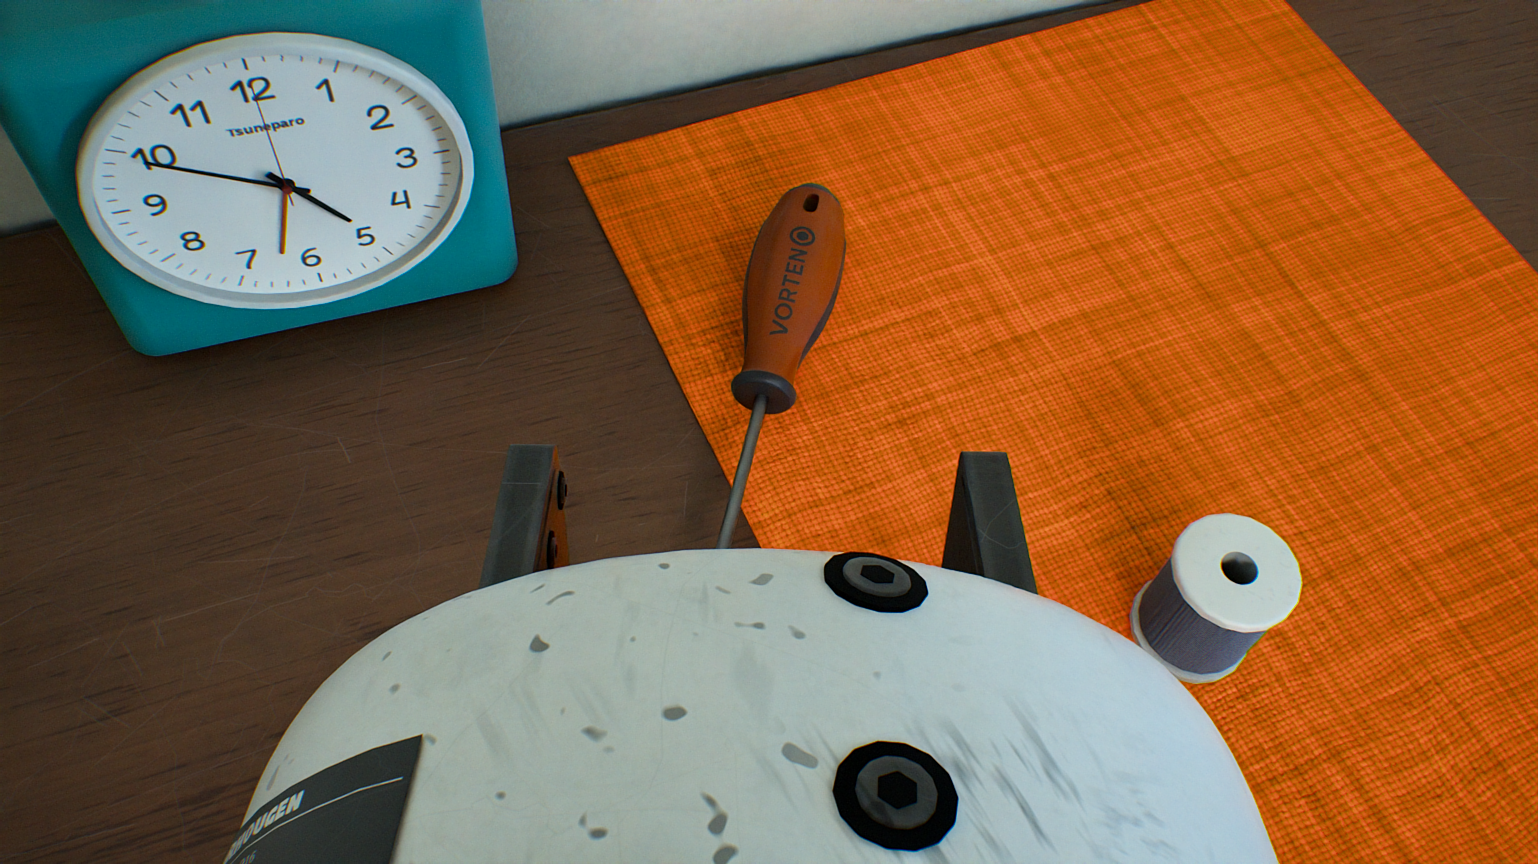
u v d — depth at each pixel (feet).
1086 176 1.424
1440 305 1.364
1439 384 1.309
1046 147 1.442
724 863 0.231
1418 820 1.072
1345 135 1.486
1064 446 1.238
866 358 1.275
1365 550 1.202
